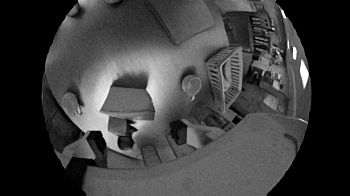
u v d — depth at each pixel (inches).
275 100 59.24
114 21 4.37
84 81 5.08
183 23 7.45
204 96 14.94
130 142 9.04
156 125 12.44
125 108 4.98
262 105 57.41
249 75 113.60
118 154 50.08
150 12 5.57
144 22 5.93
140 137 11.98
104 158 31.40
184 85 9.75
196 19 7.75
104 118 7.82
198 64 11.24
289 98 36.72
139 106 5.78
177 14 6.61
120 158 46.43
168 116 12.78
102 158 29.71
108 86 6.94
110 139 9.28
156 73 9.08
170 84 10.55
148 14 5.61
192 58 10.38
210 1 6.89
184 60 9.98
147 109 5.77
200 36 9.39
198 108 15.63
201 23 8.24
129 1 3.77
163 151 67.14
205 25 8.53
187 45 9.23
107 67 6.17
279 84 56.01
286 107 39.96
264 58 94.41
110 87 6.76
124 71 7.28
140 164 61.21
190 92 10.34
